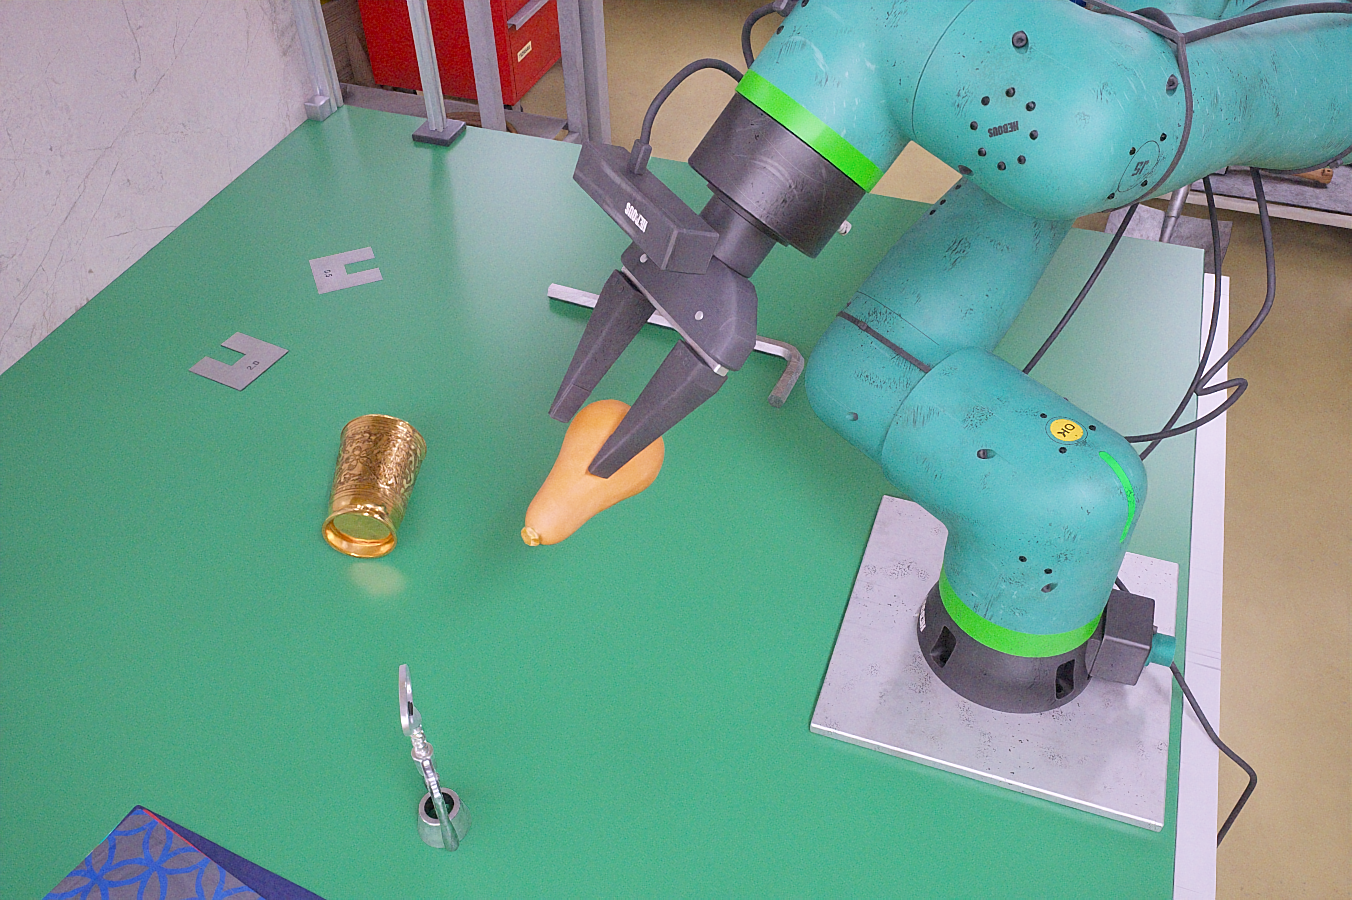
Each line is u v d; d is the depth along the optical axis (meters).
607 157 0.692
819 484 1.192
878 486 1.189
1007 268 0.946
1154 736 0.958
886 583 1.080
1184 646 1.040
